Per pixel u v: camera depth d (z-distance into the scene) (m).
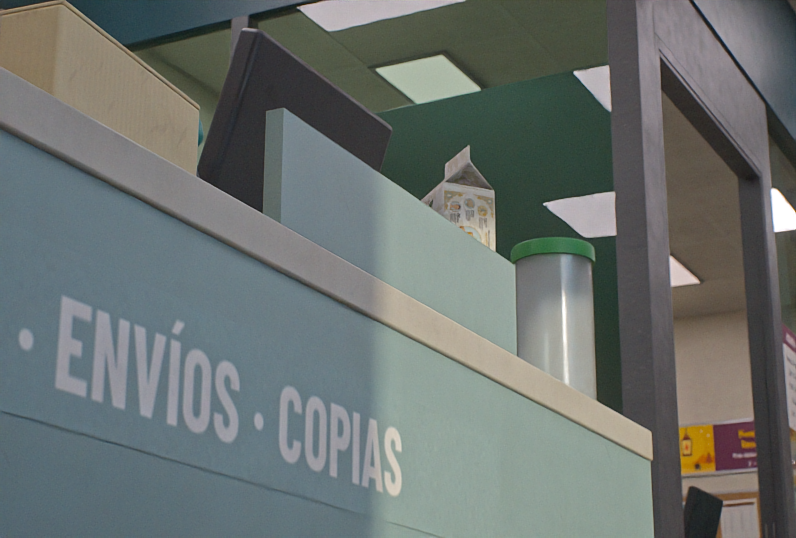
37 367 1.002
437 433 1.513
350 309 1.392
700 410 8.315
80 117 1.073
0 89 1.003
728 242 7.298
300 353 1.301
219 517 1.162
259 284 1.260
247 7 4.016
